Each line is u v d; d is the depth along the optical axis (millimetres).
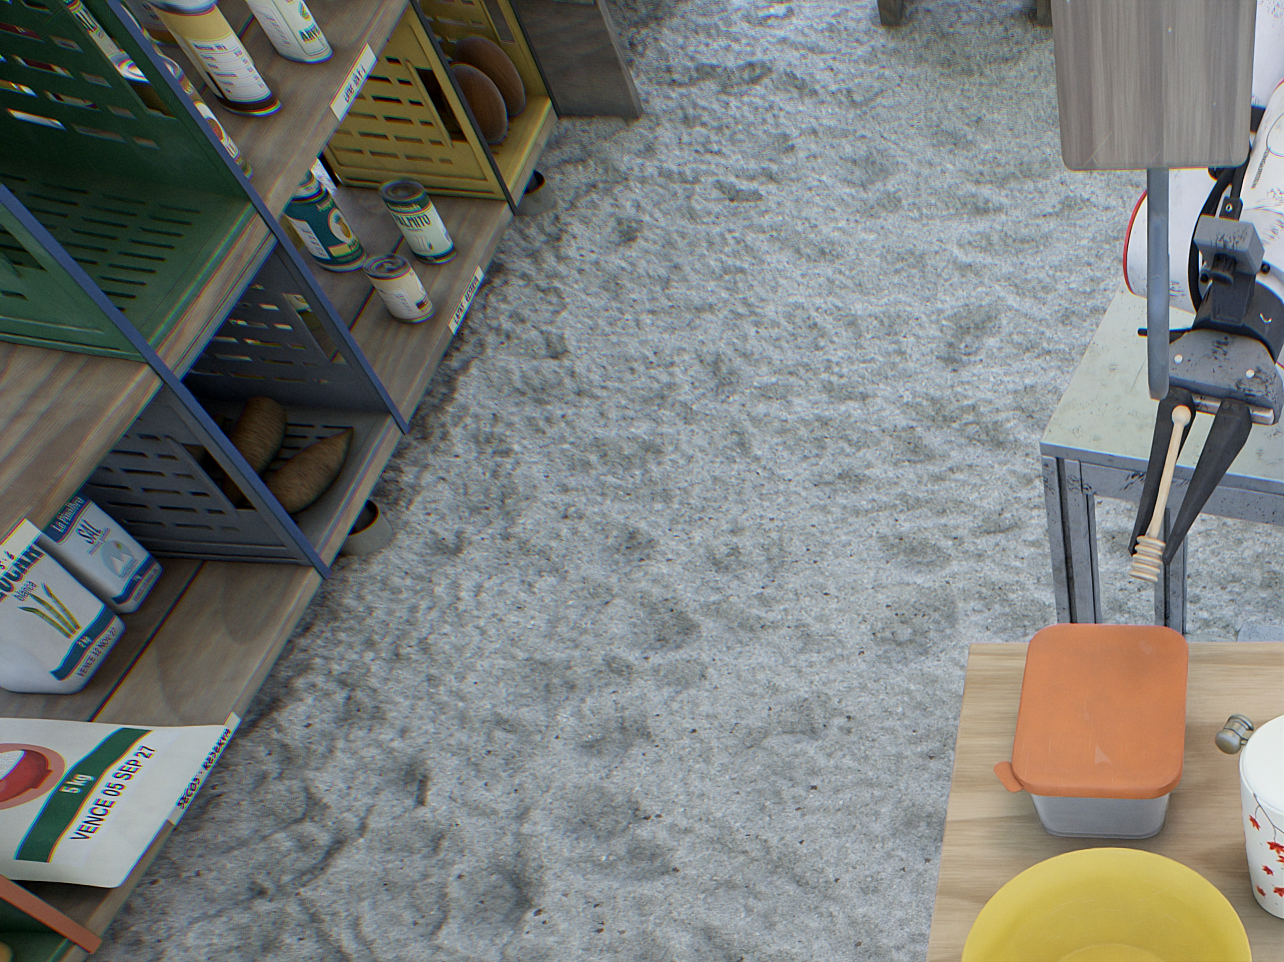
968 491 2395
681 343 2682
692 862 1919
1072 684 924
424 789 2016
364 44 2394
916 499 2386
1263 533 2300
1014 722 1004
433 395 2591
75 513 2021
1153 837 934
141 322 1918
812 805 1975
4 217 1762
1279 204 858
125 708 1978
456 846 1950
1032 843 935
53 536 1986
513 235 2911
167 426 1971
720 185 3024
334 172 2790
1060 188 2984
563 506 2397
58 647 1966
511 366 2644
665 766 2030
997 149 3088
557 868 1921
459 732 2083
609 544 2335
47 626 1954
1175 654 935
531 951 1838
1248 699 1010
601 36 3061
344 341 2263
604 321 2729
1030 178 3012
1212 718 999
